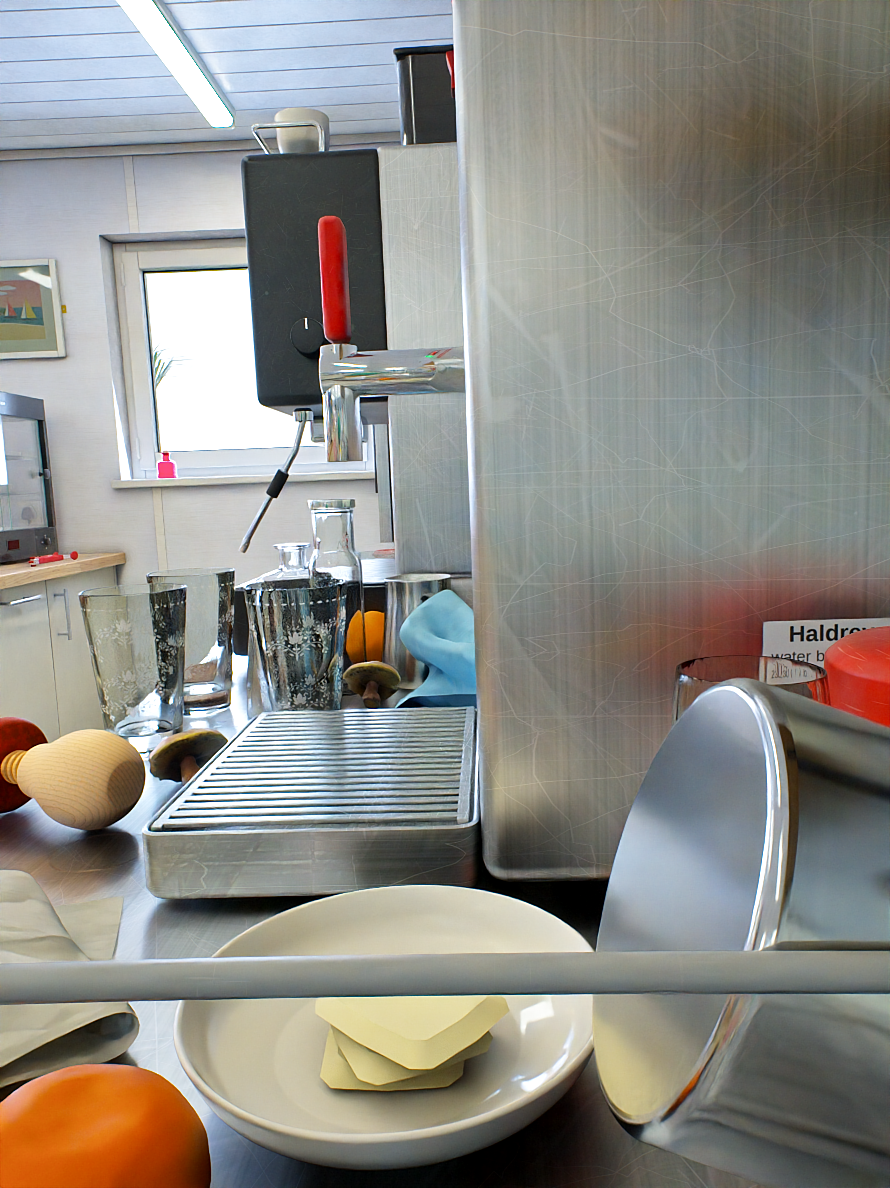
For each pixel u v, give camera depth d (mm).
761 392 384
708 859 181
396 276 969
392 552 2389
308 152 961
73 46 2453
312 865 430
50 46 2451
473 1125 243
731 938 159
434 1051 277
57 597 2876
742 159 372
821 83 368
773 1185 170
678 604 397
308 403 996
